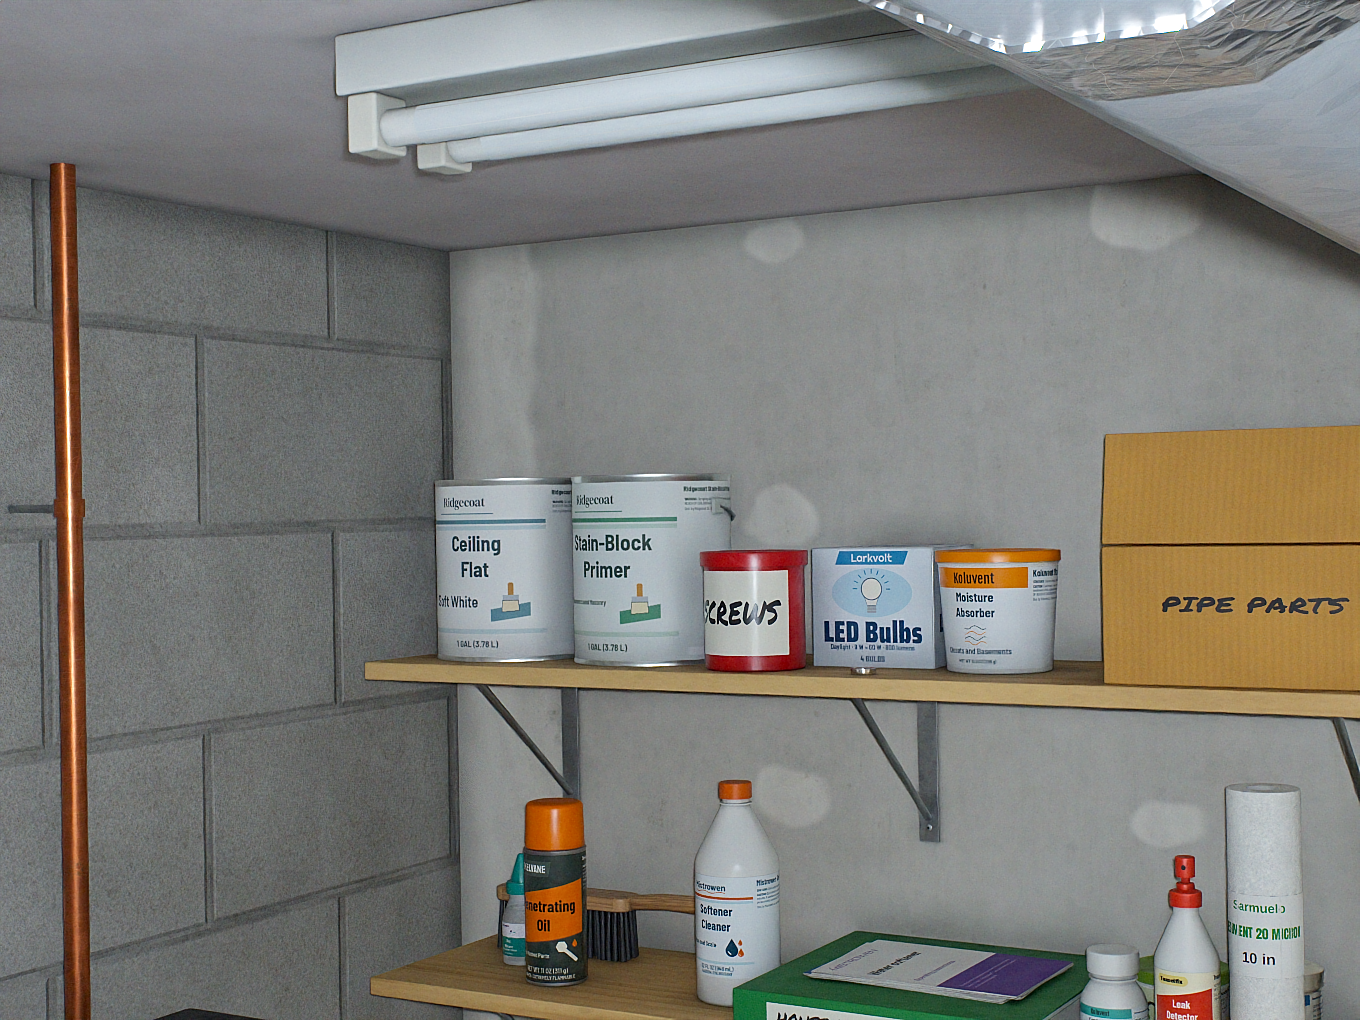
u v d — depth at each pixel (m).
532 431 2.253
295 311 2.073
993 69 1.108
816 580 1.905
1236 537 1.615
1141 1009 1.705
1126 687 1.642
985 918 1.975
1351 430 1.585
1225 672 1.623
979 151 1.712
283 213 1.995
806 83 1.095
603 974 2.056
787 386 2.083
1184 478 1.644
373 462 2.182
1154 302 1.879
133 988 1.860
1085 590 1.917
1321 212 0.568
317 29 1.241
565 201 1.948
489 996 1.984
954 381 1.985
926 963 1.866
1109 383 1.902
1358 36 0.384
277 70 1.353
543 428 2.245
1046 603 1.788
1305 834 1.812
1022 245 1.946
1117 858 1.904
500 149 1.288
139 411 1.876
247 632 2.002
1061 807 1.932
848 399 2.046
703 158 1.721
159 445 1.898
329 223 2.068
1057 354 1.929
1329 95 0.413
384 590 2.196
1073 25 0.339
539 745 2.253
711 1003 1.919
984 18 0.332
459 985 2.020
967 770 1.983
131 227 1.871
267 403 2.033
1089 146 1.698
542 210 2.003
